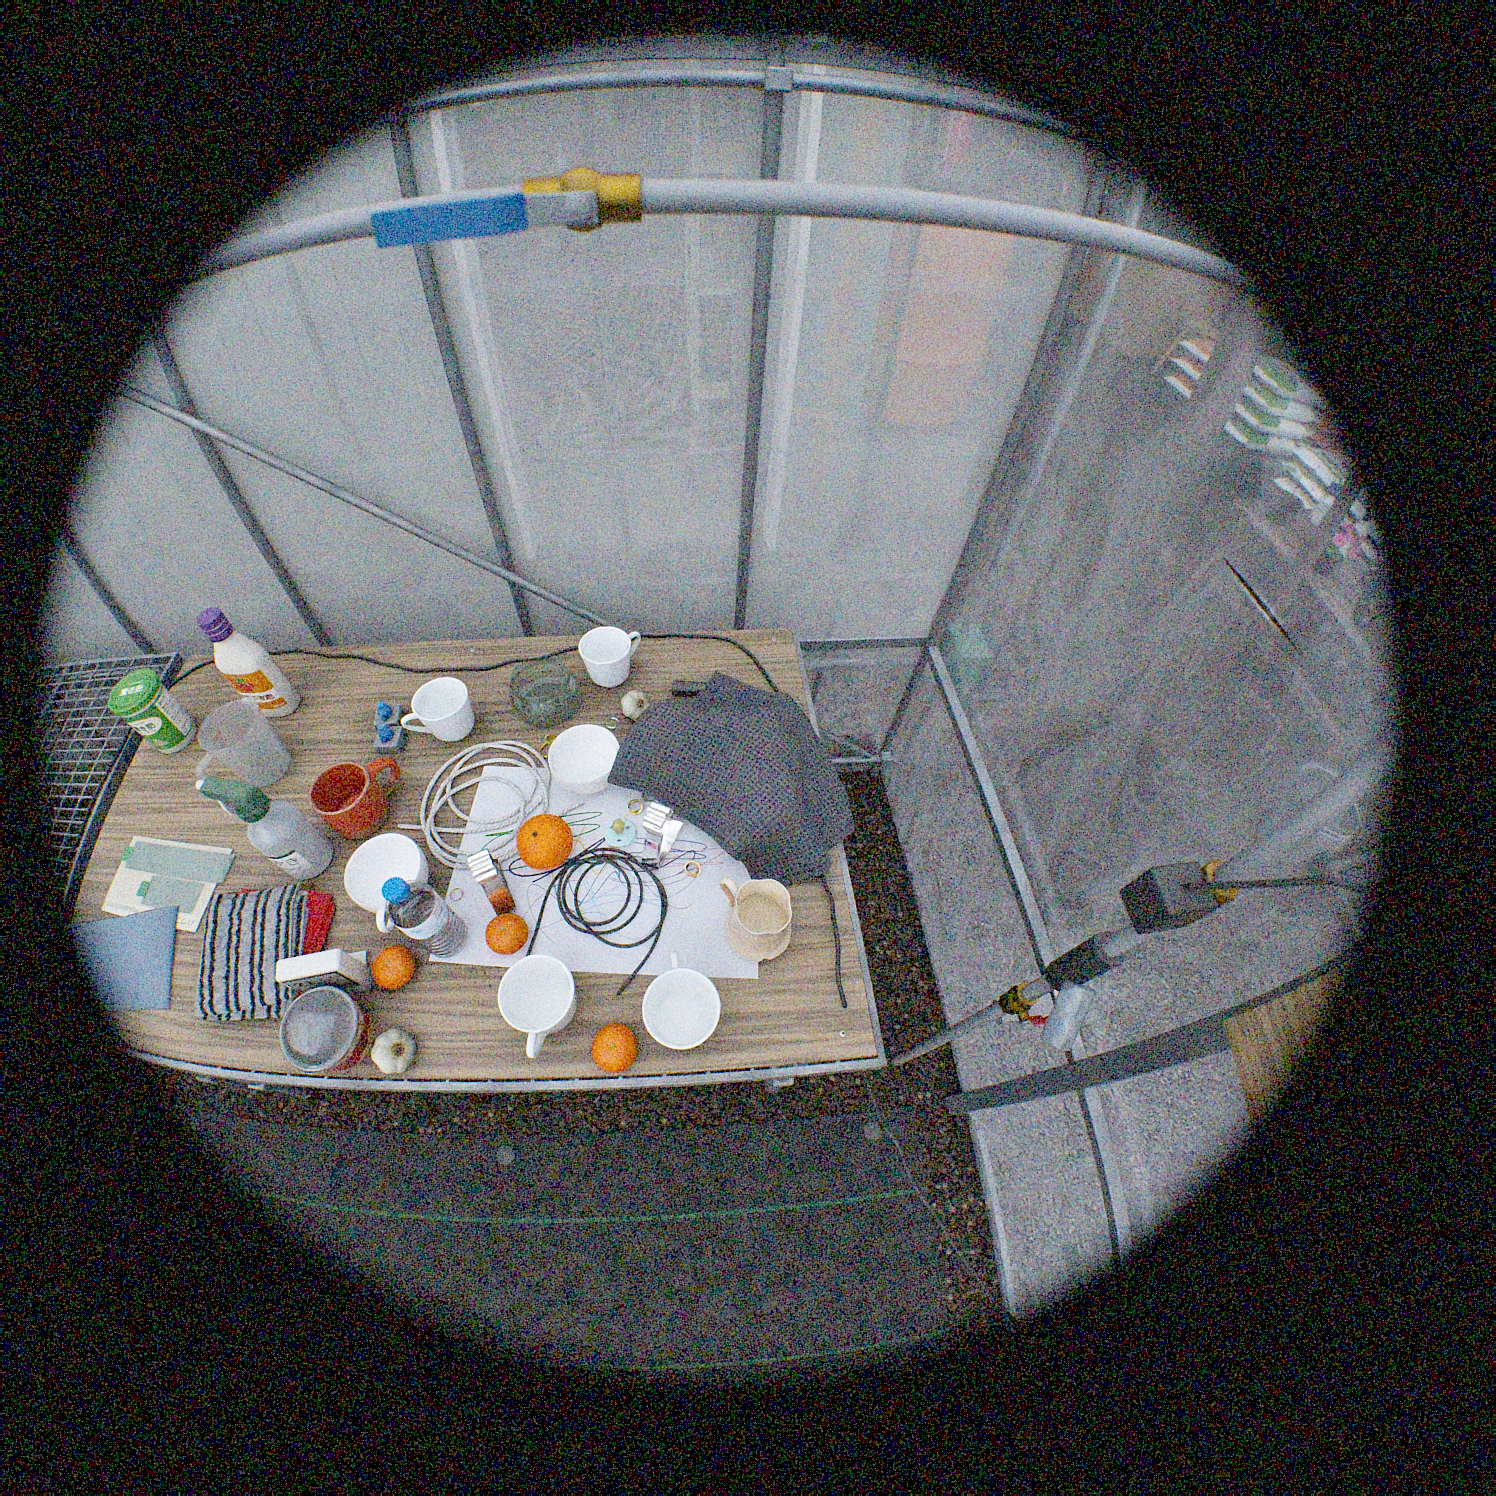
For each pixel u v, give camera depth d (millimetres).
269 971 670
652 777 847
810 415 930
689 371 3569
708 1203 1138
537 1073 657
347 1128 1185
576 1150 1193
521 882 800
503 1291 1013
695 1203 1138
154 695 833
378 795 820
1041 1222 1100
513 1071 657
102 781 861
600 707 989
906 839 1671
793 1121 1240
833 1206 1136
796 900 794
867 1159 1192
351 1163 1140
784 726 858
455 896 784
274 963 677
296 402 1806
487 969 728
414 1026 681
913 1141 1213
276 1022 670
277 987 659
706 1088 1281
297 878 780
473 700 993
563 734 876
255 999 648
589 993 715
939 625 1298
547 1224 1101
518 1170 1162
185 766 893
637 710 953
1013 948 1482
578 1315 995
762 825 758
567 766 898
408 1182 1129
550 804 874
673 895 794
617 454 961
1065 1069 831
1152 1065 650
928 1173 1174
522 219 277
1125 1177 1141
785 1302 1023
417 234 269
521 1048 673
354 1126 1190
